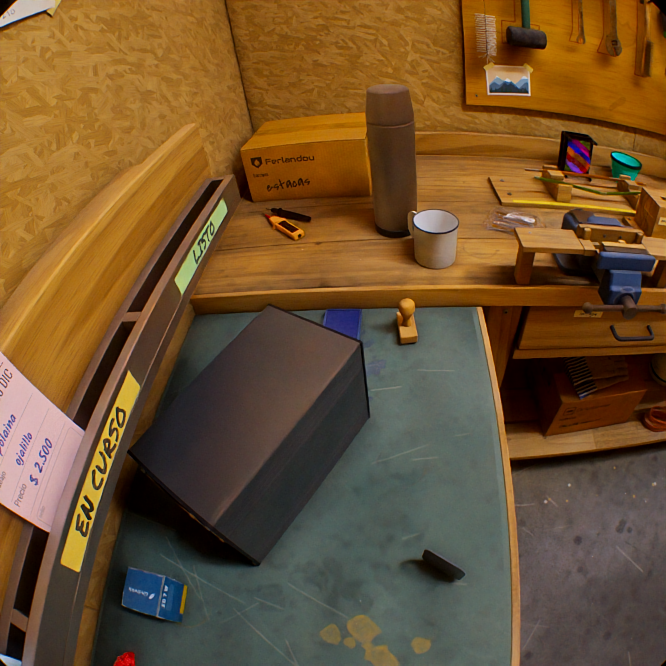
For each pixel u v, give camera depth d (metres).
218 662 0.358
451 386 0.598
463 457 0.517
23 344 0.222
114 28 0.421
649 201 0.672
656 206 0.646
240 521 0.373
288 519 0.469
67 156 0.400
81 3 0.329
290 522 0.477
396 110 0.614
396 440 0.551
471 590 0.393
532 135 0.999
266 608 0.409
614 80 0.778
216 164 0.866
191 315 0.776
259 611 0.406
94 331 0.305
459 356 0.634
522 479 1.295
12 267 0.333
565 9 0.667
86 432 0.249
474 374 0.607
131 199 0.350
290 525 0.484
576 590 0.968
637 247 0.526
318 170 0.906
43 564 0.178
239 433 0.400
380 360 0.650
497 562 0.411
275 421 0.405
